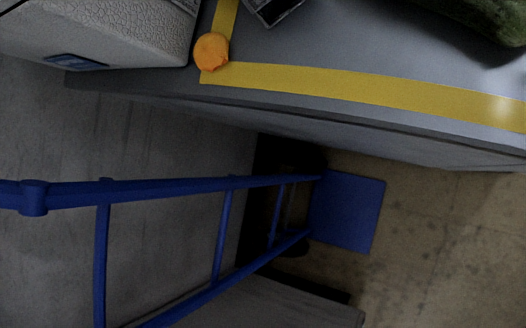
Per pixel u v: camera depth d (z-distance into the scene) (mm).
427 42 181
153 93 281
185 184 376
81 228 481
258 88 230
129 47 206
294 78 219
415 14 183
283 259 1140
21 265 376
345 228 1041
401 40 188
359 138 390
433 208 927
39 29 168
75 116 432
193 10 243
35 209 195
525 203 799
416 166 952
